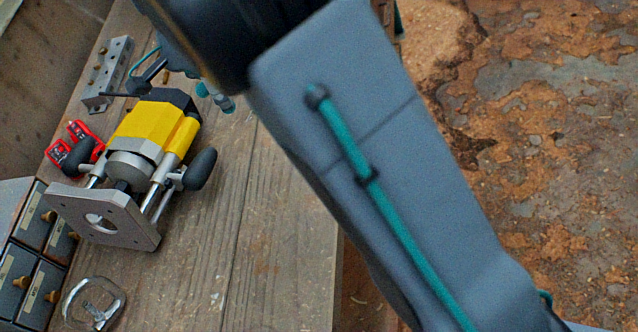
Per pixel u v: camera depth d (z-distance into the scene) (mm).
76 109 1273
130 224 868
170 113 996
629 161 1642
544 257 1560
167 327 843
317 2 235
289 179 934
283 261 842
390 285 344
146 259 937
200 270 885
